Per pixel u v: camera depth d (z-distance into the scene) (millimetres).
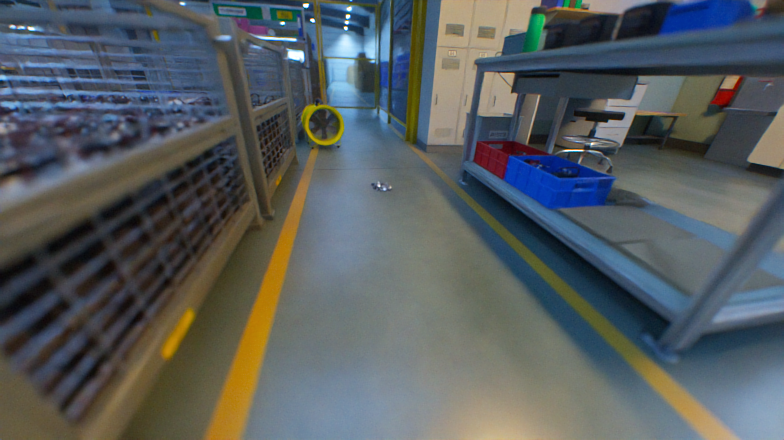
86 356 492
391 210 1540
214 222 1008
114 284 562
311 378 668
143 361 533
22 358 349
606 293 983
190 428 565
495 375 692
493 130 2074
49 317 442
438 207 1600
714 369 727
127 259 625
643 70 1349
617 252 937
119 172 498
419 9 2624
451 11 2244
